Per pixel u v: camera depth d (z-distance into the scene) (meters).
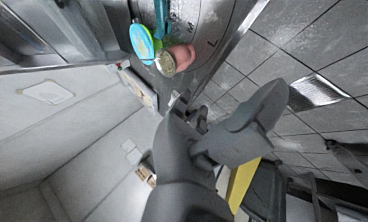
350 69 0.426
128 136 1.608
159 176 0.059
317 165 0.847
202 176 0.061
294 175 1.136
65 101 0.701
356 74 0.422
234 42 0.564
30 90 0.499
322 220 0.940
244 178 0.947
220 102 1.267
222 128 0.061
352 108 0.495
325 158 0.759
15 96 0.470
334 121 0.583
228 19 0.158
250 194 1.069
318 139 0.713
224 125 0.066
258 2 0.394
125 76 0.792
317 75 0.518
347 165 0.528
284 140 0.941
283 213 0.952
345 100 0.497
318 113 0.619
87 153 1.337
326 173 0.830
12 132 0.558
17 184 0.833
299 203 1.164
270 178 1.072
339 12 0.361
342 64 0.434
